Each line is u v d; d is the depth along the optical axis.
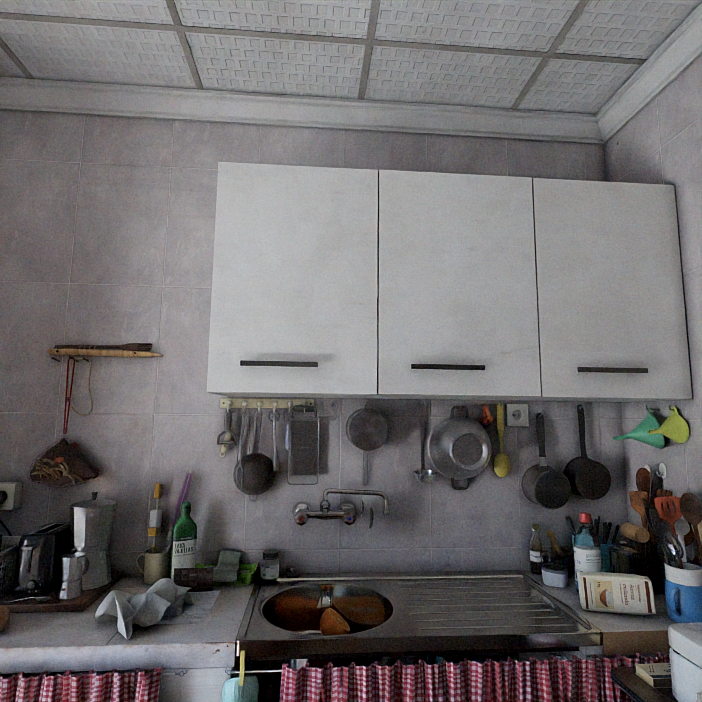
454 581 1.615
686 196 1.539
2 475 1.632
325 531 1.693
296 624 1.542
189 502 1.595
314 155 1.879
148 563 1.555
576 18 1.454
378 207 1.502
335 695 1.139
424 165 1.911
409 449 1.756
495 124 1.920
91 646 1.140
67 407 1.679
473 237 1.503
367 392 1.411
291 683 1.130
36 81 1.746
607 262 1.527
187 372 1.728
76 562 1.385
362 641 1.186
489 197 1.526
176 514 1.626
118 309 1.738
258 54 1.617
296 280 1.438
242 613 1.335
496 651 1.240
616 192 1.563
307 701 1.134
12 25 1.507
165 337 1.738
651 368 1.491
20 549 1.405
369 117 1.881
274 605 1.488
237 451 1.705
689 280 1.519
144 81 1.756
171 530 1.652
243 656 1.147
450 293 1.472
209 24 1.494
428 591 1.527
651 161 1.704
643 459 1.712
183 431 1.699
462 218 1.508
